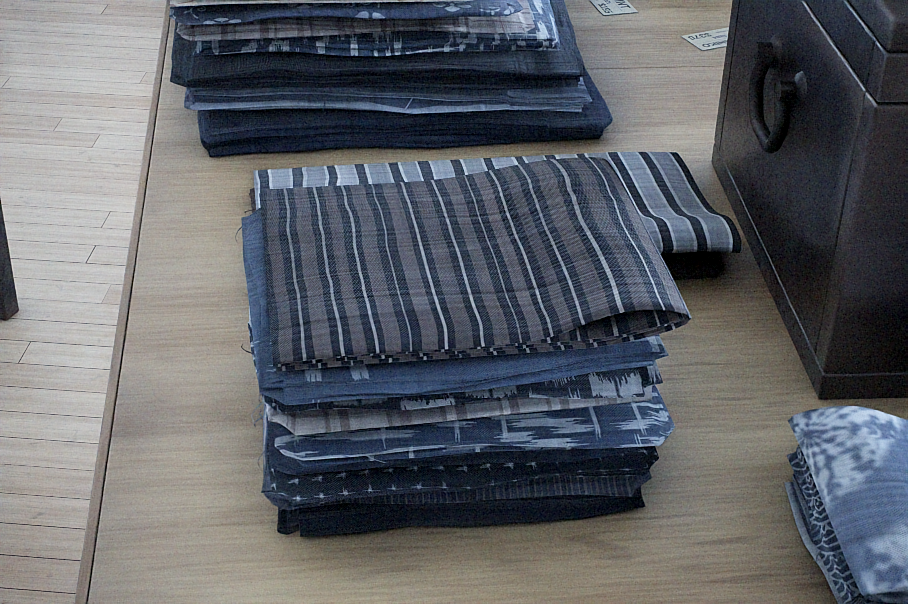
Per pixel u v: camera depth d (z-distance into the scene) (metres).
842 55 0.773
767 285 0.917
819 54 0.807
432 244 0.731
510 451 0.712
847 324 0.794
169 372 0.830
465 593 0.690
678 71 1.185
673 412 0.810
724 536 0.727
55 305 2.324
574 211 0.742
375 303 0.684
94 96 2.952
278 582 0.694
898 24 0.700
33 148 2.762
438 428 0.699
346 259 0.716
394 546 0.716
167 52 1.194
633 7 1.293
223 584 0.692
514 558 0.711
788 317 0.874
